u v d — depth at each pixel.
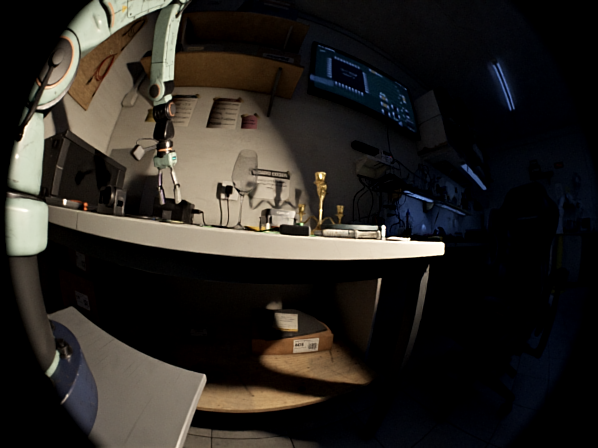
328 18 1.090
